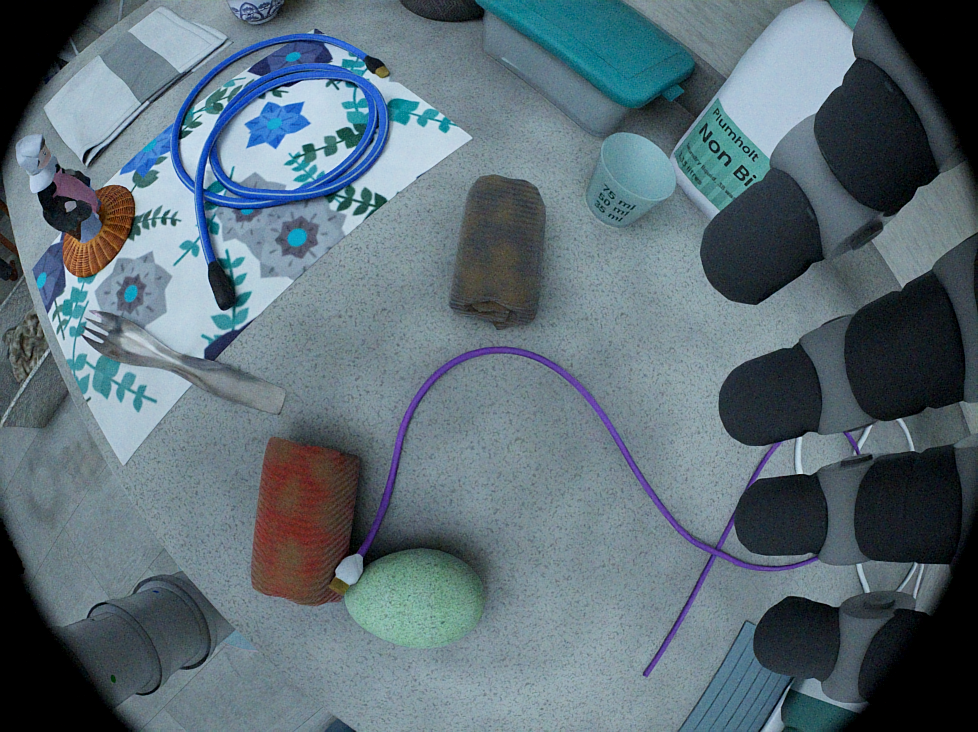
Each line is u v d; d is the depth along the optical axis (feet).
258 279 0.971
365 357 0.972
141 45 1.092
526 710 0.816
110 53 1.062
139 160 0.990
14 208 0.865
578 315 1.081
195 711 2.691
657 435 1.038
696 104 1.321
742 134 0.941
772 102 0.812
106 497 3.108
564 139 1.223
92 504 3.045
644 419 1.043
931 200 0.858
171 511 0.803
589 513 0.964
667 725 0.839
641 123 1.304
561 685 0.845
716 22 1.068
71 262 0.855
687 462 1.033
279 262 0.990
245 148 1.052
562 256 1.116
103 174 0.961
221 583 0.785
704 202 1.199
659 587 0.942
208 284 0.946
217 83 1.101
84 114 0.979
